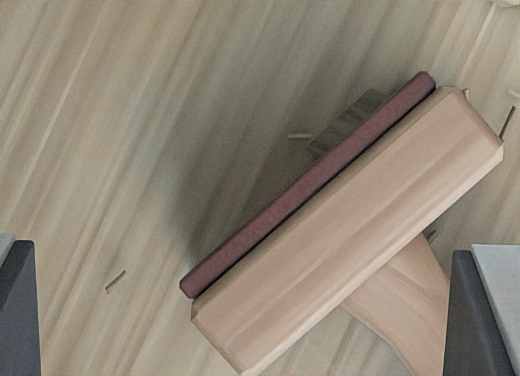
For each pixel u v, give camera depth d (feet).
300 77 0.717
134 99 0.704
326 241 0.641
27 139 0.698
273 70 0.714
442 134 0.644
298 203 0.645
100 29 0.698
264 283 0.638
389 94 0.725
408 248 0.662
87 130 0.702
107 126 0.704
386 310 0.663
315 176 0.645
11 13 0.690
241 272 0.638
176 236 0.715
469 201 0.738
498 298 0.373
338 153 0.646
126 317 0.715
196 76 0.708
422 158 0.644
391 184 0.643
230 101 0.712
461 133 0.645
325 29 0.716
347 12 0.717
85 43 0.698
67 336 0.712
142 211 0.711
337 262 0.642
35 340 0.406
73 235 0.707
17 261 0.383
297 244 0.639
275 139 0.718
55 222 0.705
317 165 0.646
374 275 0.655
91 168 0.705
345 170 0.646
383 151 0.642
